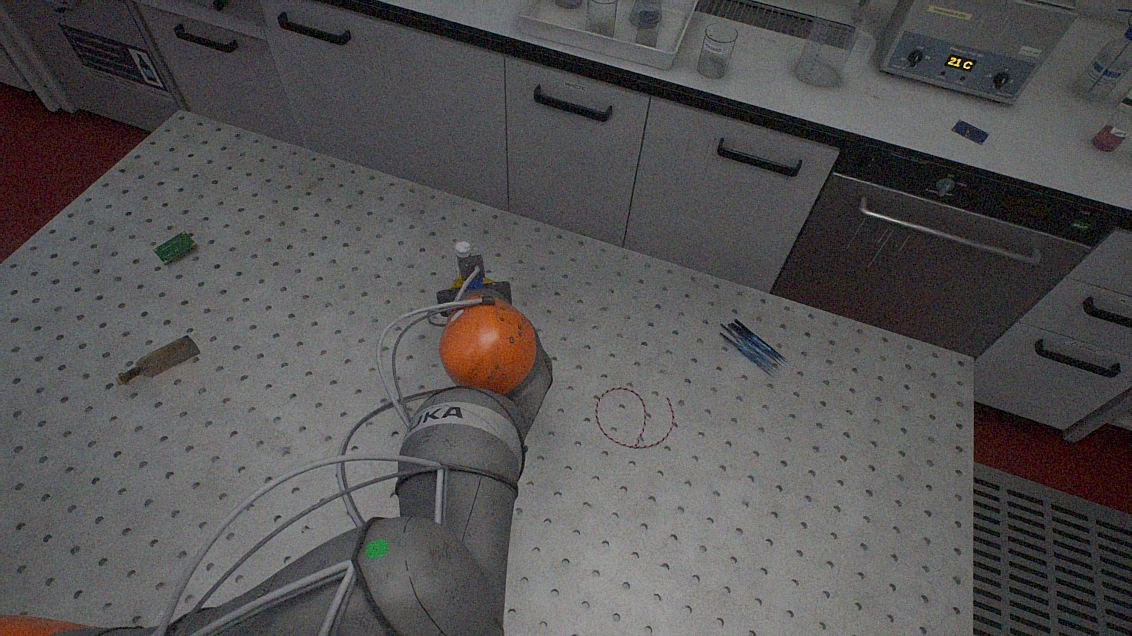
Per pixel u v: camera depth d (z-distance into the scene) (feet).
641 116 5.360
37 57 7.849
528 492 3.689
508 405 2.508
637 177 5.875
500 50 5.375
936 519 3.766
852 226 5.478
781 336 4.423
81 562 3.321
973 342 6.006
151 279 4.329
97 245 4.457
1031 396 6.281
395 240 4.665
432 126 6.267
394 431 3.842
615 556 3.522
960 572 3.602
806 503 3.766
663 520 3.652
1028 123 4.953
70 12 7.083
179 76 7.335
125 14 6.809
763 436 3.989
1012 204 4.827
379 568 1.706
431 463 2.147
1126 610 5.851
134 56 7.278
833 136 4.940
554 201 6.482
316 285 4.395
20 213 7.550
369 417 2.614
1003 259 5.219
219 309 4.234
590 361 4.206
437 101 6.001
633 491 3.735
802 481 3.841
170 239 4.482
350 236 4.657
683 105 5.186
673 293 4.568
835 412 4.119
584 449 3.860
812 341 4.417
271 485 1.759
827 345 4.407
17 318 4.103
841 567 3.573
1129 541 6.219
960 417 4.162
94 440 3.685
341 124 6.691
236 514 1.718
